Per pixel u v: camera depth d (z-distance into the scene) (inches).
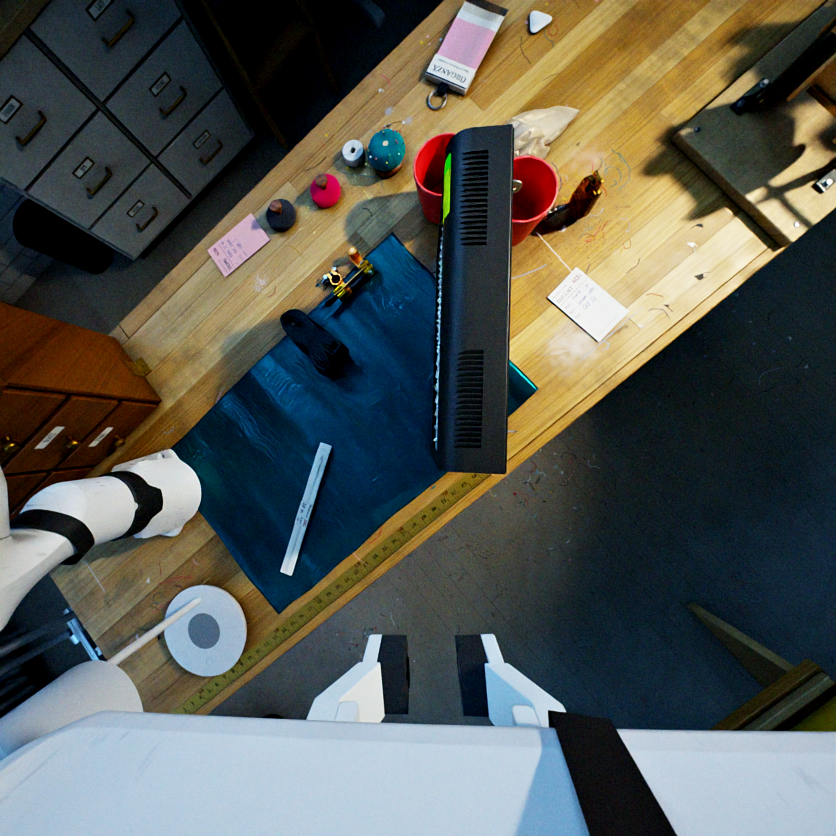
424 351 23.79
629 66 22.13
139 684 26.69
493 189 13.00
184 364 26.37
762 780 2.11
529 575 57.05
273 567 25.18
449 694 58.68
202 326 26.19
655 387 54.64
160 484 23.00
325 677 61.75
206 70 48.45
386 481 24.07
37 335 20.27
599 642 55.44
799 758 2.21
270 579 25.20
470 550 58.42
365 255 24.47
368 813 2.14
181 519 25.22
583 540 55.93
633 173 22.05
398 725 2.82
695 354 53.87
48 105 40.74
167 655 26.36
